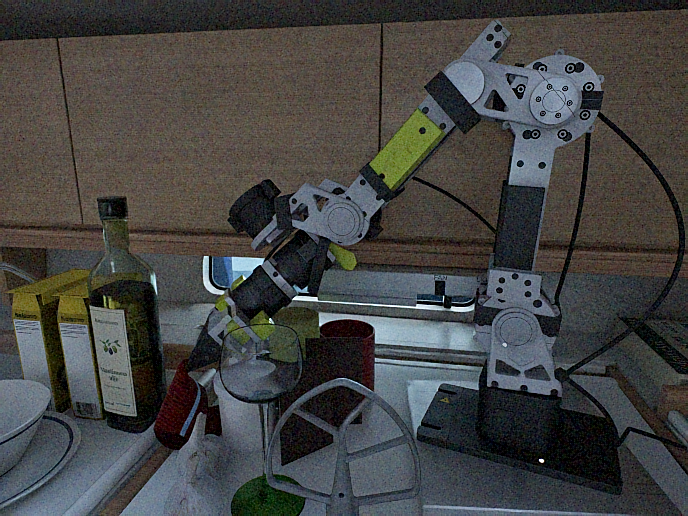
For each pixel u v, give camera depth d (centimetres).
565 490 45.5
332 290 69.5
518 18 61.0
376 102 66.8
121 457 50.0
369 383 63.4
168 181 75.7
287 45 67.2
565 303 87.3
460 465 49.1
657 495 44.9
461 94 43.6
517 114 43.0
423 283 68.4
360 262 73.5
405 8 68.4
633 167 62.8
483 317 49.1
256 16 72.6
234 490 47.8
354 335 68.1
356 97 67.2
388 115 67.0
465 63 43.0
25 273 67.0
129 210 78.2
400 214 70.1
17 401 54.7
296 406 39.5
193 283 103.1
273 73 68.5
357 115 67.7
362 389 38.7
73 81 74.5
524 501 44.1
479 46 43.3
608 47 60.0
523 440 50.0
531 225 45.2
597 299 86.0
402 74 65.3
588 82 41.2
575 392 63.5
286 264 54.5
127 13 73.8
